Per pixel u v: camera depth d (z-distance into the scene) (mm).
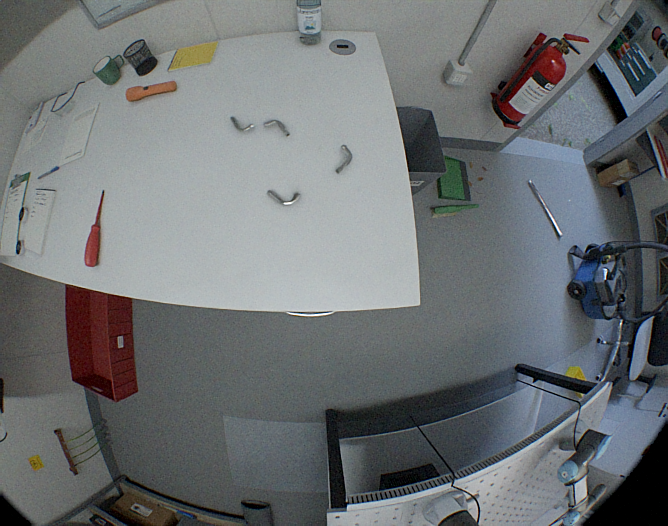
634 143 736
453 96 905
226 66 615
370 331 1098
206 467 885
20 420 326
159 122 576
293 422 982
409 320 1101
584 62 466
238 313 1144
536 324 1020
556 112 1418
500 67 684
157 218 505
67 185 548
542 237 1157
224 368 1070
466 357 1022
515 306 1067
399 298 444
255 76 597
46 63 509
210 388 1039
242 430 969
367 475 694
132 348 1082
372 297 447
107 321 930
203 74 612
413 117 1037
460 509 230
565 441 258
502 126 1052
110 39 547
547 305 1042
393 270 458
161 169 537
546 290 1068
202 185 520
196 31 617
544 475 235
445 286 1133
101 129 591
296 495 826
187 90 599
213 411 1002
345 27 640
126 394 914
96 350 1071
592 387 378
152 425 958
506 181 1264
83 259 486
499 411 724
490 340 1033
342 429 960
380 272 459
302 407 1006
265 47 629
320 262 469
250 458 915
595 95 1525
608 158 1067
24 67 459
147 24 542
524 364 924
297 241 481
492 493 271
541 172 1271
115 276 473
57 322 868
